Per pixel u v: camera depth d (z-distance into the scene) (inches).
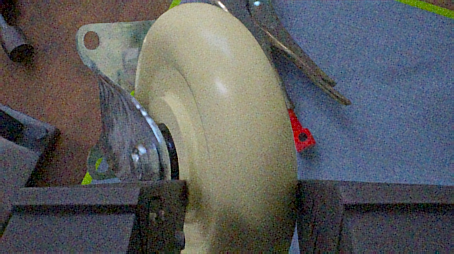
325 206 4.94
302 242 6.78
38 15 21.90
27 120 20.04
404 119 19.32
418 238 3.87
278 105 6.74
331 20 20.71
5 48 20.60
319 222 5.32
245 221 6.65
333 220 4.52
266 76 6.82
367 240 3.86
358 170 18.89
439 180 18.57
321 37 20.53
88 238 3.91
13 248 3.84
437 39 20.14
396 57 20.05
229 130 6.56
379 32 20.41
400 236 3.89
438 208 4.10
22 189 4.27
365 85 19.81
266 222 6.65
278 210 6.66
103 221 4.06
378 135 19.21
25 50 20.82
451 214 4.07
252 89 6.63
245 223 6.66
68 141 20.17
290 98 19.35
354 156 19.05
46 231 3.98
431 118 19.25
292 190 6.77
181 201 7.25
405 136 19.13
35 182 19.78
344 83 19.90
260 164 6.49
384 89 19.71
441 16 20.41
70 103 20.63
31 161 19.54
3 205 19.12
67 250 3.82
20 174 19.42
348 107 19.61
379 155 18.99
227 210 6.73
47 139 19.75
